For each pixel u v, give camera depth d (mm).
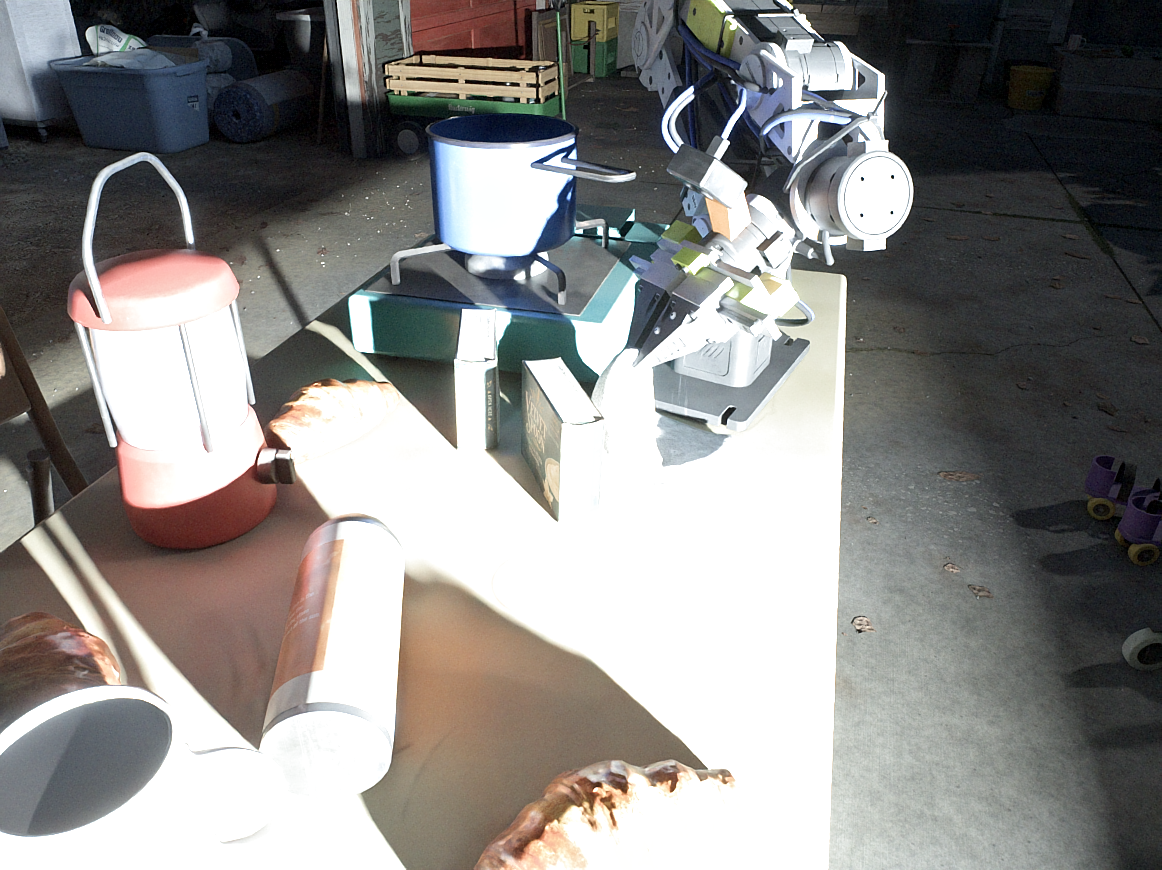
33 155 4783
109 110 4733
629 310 917
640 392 704
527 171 839
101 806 427
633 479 727
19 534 1843
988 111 6183
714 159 623
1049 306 3009
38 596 601
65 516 681
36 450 966
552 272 939
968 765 1360
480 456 764
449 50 5684
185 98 4761
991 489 2028
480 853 439
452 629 578
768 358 894
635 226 1089
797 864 435
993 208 4046
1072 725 1428
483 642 568
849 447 2185
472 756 491
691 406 820
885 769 1353
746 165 815
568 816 407
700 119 792
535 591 612
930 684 1506
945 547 1838
